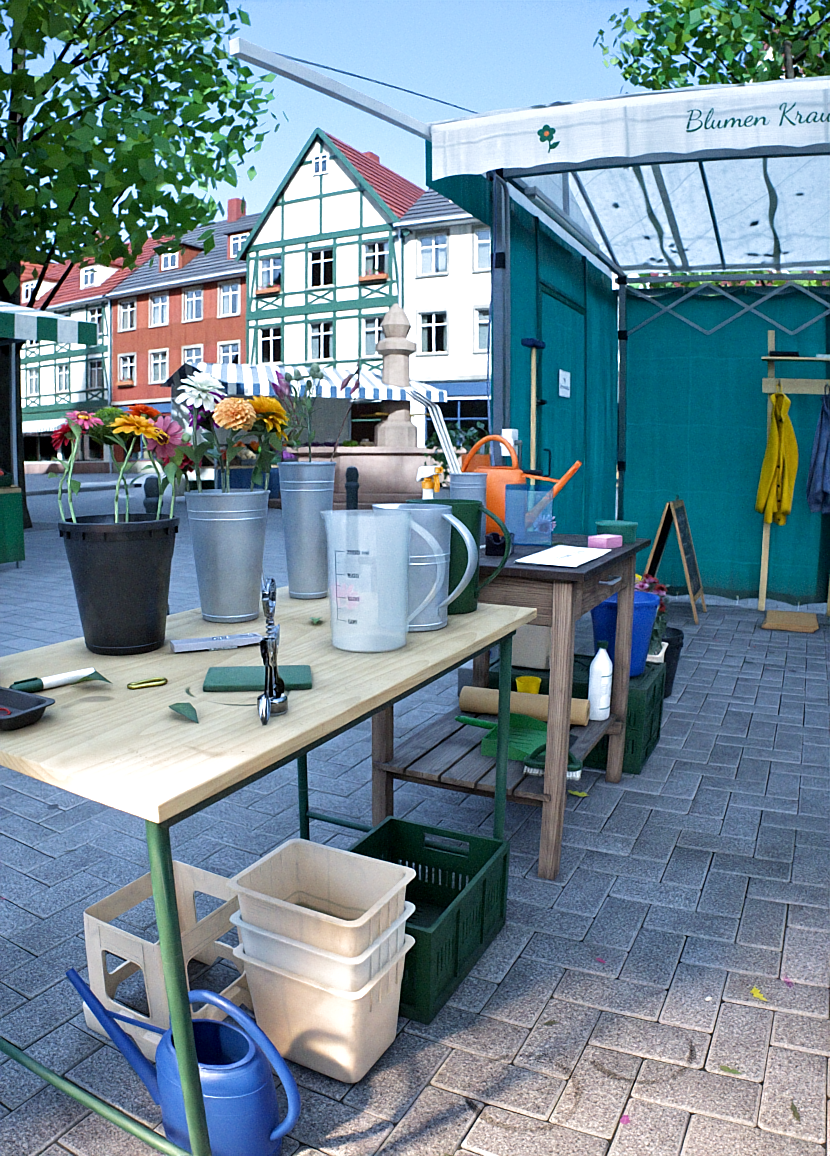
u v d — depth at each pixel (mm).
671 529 5654
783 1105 1115
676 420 5530
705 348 5369
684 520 5157
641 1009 1412
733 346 5289
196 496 1475
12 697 980
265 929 1243
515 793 1946
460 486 2275
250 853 2095
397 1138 1109
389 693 1125
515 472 2479
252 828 2237
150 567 1262
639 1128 1103
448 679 3760
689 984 1477
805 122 2029
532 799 1985
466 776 2033
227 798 2432
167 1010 1248
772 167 4016
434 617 1465
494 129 2483
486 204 3541
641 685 2629
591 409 5162
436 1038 1360
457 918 1487
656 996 1448
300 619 1566
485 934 1653
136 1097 1173
